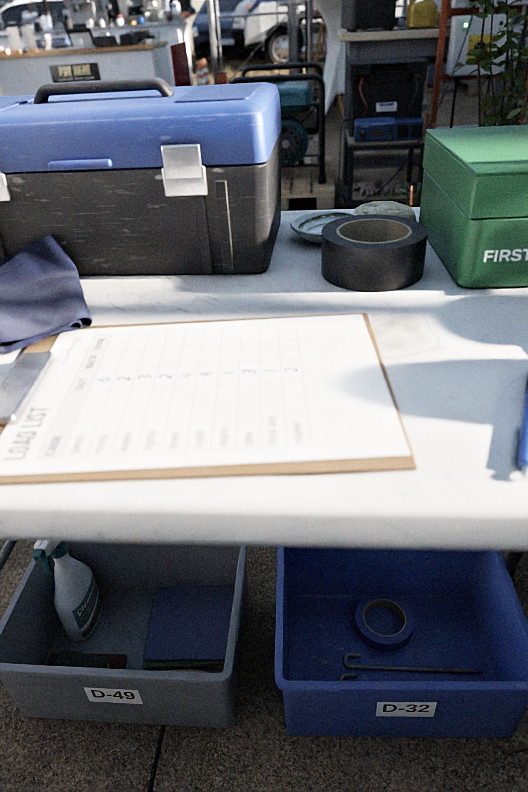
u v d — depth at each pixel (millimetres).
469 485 359
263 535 372
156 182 601
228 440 403
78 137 583
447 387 450
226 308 588
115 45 5389
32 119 581
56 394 464
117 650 1072
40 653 1044
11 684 909
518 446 387
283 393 448
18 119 583
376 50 3010
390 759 895
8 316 580
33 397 463
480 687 804
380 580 1116
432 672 1004
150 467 384
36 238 656
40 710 957
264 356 496
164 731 954
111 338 539
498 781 861
